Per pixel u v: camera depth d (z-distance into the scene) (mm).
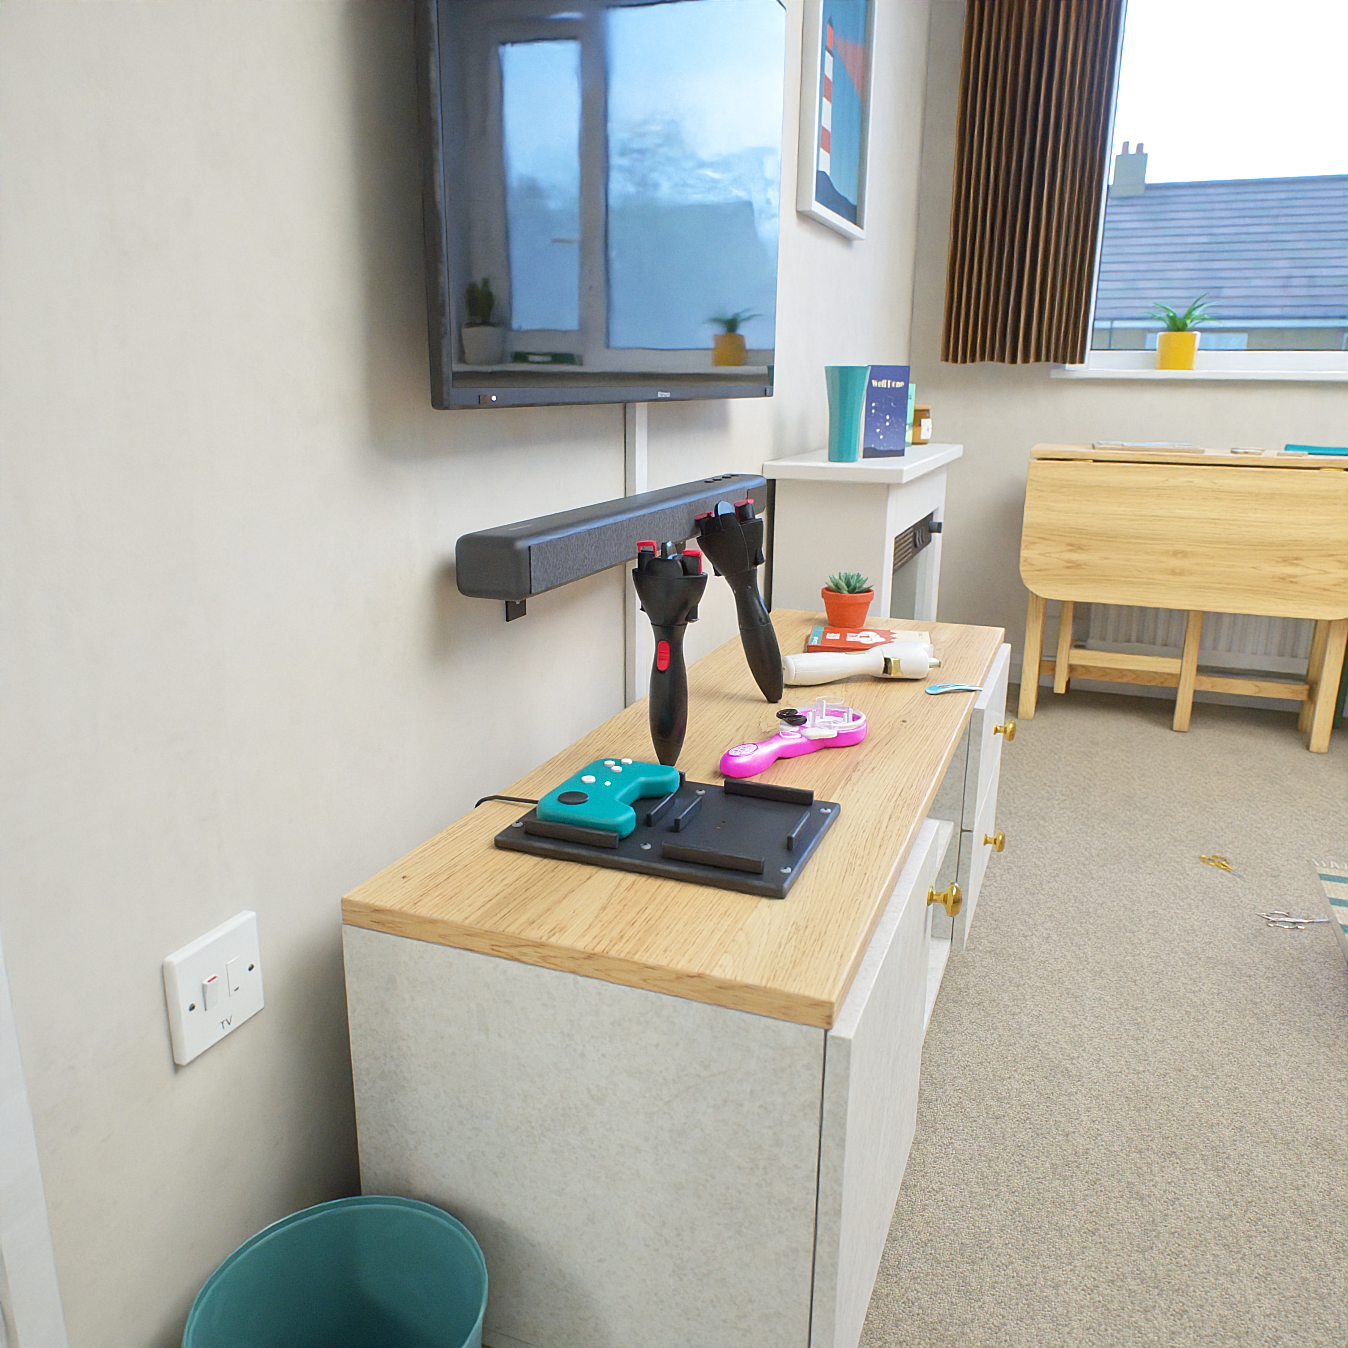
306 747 902
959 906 1078
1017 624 3396
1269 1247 1196
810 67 1975
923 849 1052
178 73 714
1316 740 2807
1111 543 2802
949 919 1598
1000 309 3090
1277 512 2652
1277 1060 1527
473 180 909
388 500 971
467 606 1112
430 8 835
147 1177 788
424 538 1029
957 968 1756
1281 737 2929
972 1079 1477
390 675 1001
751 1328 837
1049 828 2312
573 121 1058
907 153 2964
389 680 1000
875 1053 861
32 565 652
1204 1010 1647
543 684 1287
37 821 674
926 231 3222
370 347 926
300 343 846
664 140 1264
